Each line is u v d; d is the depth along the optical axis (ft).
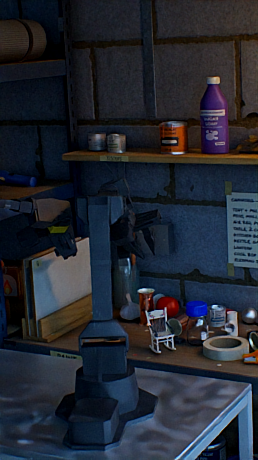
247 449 6.526
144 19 8.221
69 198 9.050
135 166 8.596
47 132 9.016
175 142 7.887
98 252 6.083
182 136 7.899
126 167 8.648
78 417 5.630
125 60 8.414
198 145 8.224
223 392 6.352
